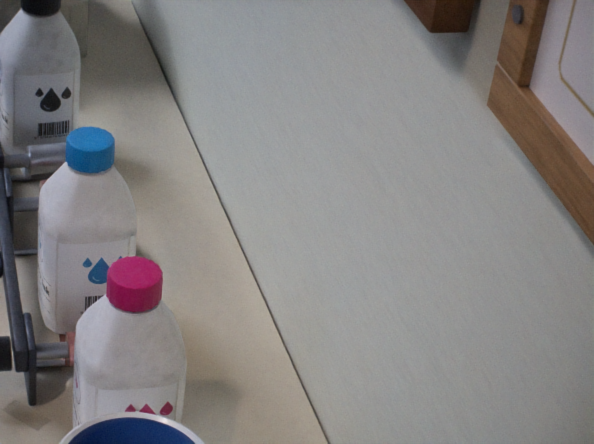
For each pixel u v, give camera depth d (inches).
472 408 25.30
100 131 33.35
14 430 32.16
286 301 35.83
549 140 20.58
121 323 29.07
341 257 31.54
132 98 45.14
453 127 25.15
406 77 27.06
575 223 21.11
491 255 24.07
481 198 24.27
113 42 48.13
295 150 34.12
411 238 27.49
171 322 29.84
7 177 37.24
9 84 39.92
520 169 22.74
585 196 19.68
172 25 45.50
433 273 26.58
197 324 36.14
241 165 38.87
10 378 33.61
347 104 30.35
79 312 34.66
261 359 35.30
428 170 26.41
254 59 36.84
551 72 20.76
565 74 20.35
